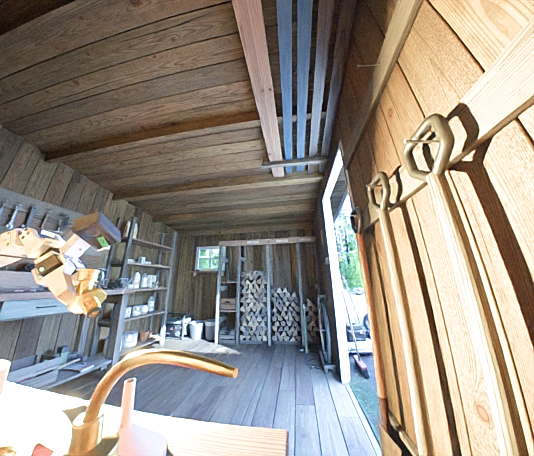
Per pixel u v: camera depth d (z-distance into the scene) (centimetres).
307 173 192.3
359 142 86.3
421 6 38.7
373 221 75.1
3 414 23.0
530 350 23.5
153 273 285.9
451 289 38.9
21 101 109.9
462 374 35.5
